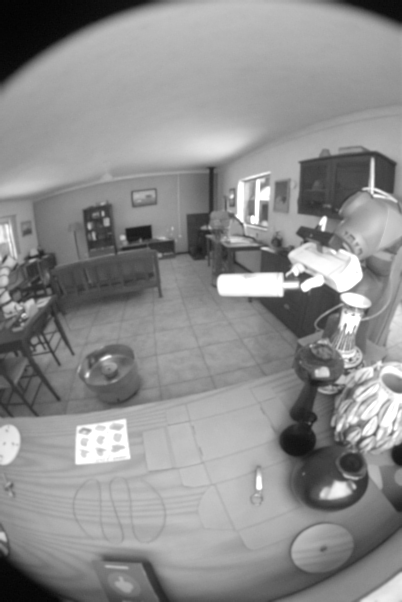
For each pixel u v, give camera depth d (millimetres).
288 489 431
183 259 5371
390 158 1111
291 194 2494
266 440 577
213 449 543
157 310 2845
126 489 386
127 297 3231
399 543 176
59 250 4312
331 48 294
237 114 1486
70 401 1356
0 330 971
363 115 1059
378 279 829
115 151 2129
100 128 1219
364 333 958
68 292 2680
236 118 1595
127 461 467
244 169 3528
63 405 1300
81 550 155
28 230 3253
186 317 2695
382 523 284
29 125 476
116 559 176
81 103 613
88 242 4498
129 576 125
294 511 370
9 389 1232
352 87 682
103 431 540
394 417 376
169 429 591
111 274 2794
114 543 221
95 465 425
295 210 2519
